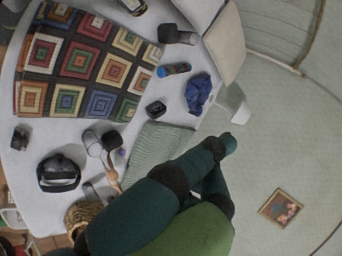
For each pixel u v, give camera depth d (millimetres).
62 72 257
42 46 163
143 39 414
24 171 255
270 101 991
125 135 621
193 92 736
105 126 504
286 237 758
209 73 887
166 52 526
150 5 332
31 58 154
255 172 1034
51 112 285
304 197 751
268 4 414
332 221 478
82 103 359
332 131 643
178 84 715
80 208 511
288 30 507
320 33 300
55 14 134
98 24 250
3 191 359
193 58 677
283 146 919
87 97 364
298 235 688
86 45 267
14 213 414
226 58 717
